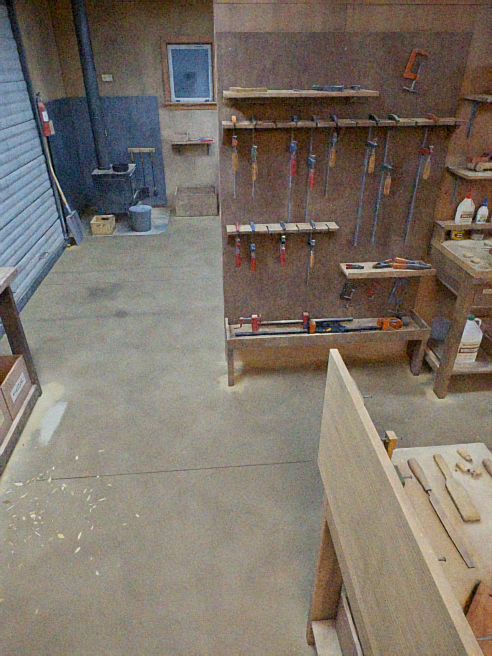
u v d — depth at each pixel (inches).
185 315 147.69
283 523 81.03
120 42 214.84
